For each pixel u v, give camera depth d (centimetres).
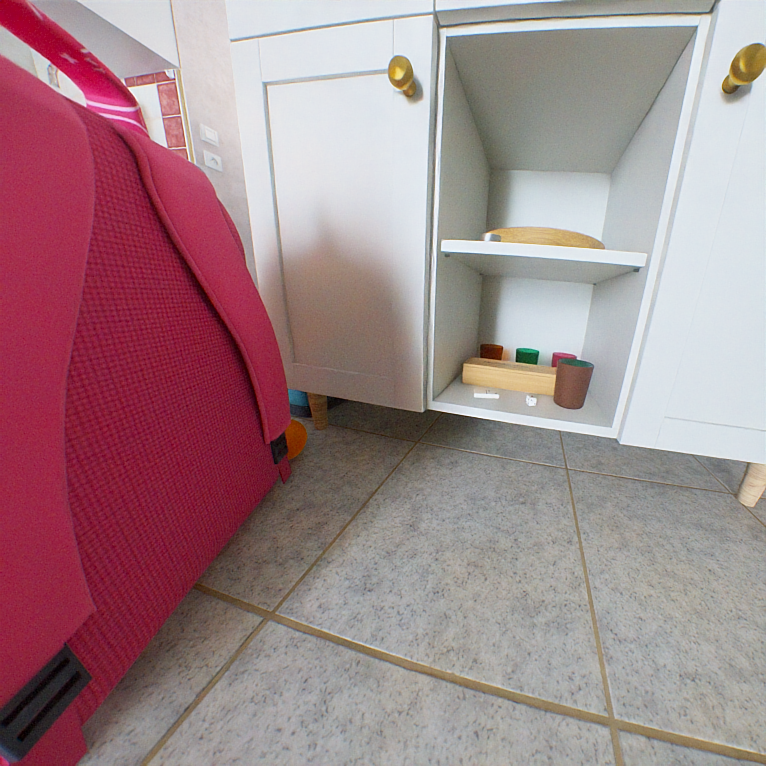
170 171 17.5
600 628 24.0
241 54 32.3
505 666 20.8
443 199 36.6
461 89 37.0
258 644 20.3
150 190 16.7
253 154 35.8
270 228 38.5
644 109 38.0
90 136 13.7
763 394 33.2
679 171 29.0
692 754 16.5
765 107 25.4
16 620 10.2
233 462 25.9
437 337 42.3
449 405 43.4
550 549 32.4
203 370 22.2
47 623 11.2
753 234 28.7
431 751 16.0
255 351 27.2
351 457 46.8
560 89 36.1
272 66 32.1
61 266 11.8
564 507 39.8
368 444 51.5
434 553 30.5
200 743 15.1
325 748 15.6
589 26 27.1
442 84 31.1
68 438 13.0
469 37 29.5
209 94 127.1
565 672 20.7
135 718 15.6
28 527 10.6
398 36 28.8
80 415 13.6
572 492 43.4
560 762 16.0
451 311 47.7
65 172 11.9
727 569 30.8
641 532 35.9
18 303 10.3
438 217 35.9
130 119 18.6
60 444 11.8
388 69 27.4
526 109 40.9
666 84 32.4
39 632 10.9
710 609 26.1
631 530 36.1
